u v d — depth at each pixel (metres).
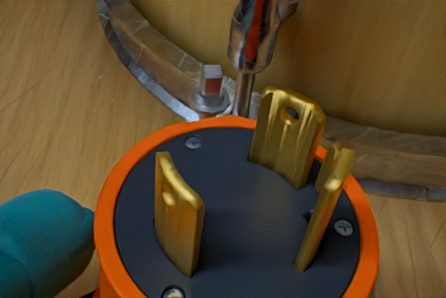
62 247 0.115
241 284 0.087
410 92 0.172
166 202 0.081
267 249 0.092
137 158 0.103
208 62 0.198
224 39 0.186
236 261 0.090
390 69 0.167
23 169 0.187
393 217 0.188
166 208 0.082
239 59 0.153
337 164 0.081
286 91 0.092
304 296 0.087
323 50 0.169
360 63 0.168
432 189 0.194
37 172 0.187
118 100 0.215
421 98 0.173
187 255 0.084
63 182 0.185
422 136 0.178
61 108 0.209
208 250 0.091
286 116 0.096
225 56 0.190
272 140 0.100
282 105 0.093
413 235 0.184
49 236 0.113
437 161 0.174
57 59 0.229
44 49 0.232
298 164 0.099
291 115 0.179
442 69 0.164
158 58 0.195
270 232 0.095
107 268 0.087
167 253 0.090
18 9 0.249
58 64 0.226
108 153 0.196
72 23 0.247
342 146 0.083
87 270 0.164
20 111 0.206
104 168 0.191
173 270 0.088
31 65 0.224
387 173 0.190
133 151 0.104
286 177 0.103
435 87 0.169
